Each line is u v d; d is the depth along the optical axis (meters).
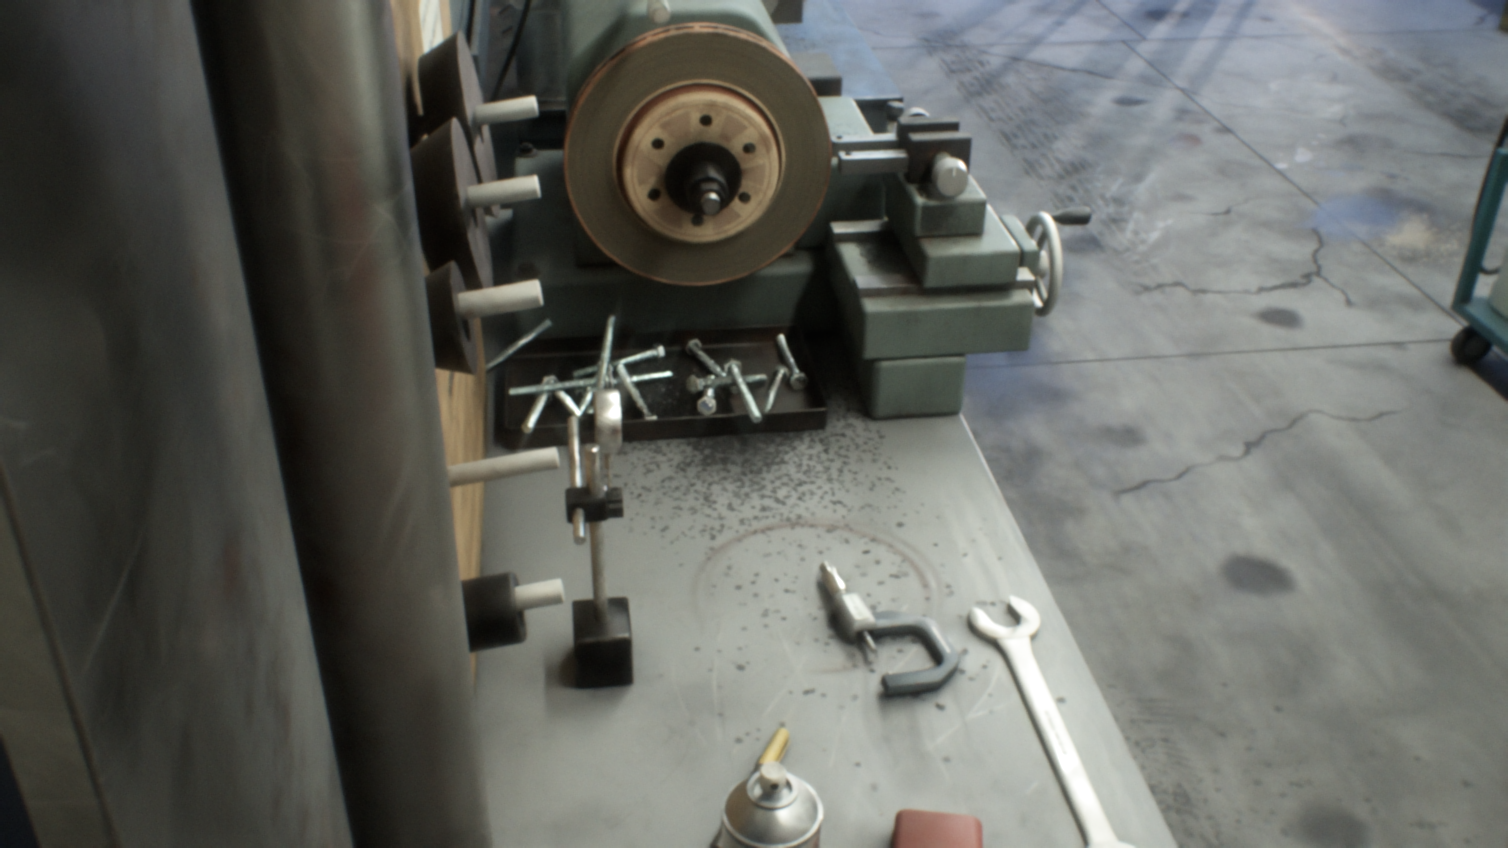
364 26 0.158
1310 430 3.169
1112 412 3.227
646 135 1.535
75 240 0.142
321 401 0.177
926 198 1.573
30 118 0.132
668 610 1.349
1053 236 1.646
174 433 0.173
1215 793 2.242
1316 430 3.169
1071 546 2.793
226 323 0.202
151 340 0.166
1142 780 1.169
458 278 0.772
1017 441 3.118
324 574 0.193
